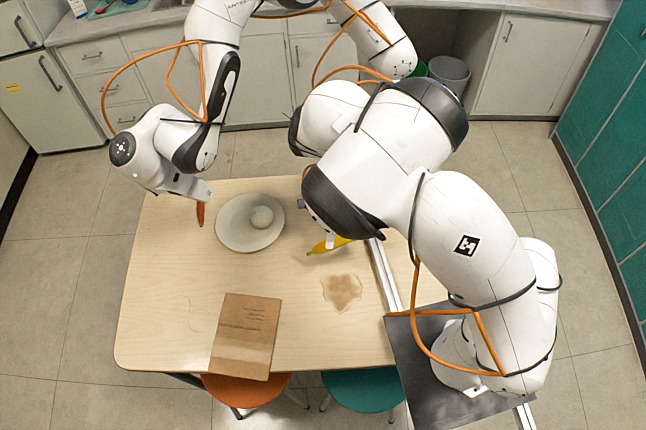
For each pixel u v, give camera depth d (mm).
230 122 2167
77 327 1638
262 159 2170
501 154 2165
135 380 1513
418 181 396
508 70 1916
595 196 1818
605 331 1569
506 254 391
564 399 1421
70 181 2136
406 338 852
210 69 661
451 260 382
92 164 2204
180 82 1887
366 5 767
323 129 470
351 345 883
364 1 759
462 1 1542
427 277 972
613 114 1608
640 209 1482
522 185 2040
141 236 1054
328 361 864
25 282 1764
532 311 441
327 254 1014
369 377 1110
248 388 1096
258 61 1825
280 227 1044
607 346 1529
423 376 804
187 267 1000
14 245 1892
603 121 1692
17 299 1709
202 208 1081
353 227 415
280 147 2216
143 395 1479
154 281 978
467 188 368
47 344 1585
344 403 1073
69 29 1562
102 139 2189
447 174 388
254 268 996
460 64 2158
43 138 2089
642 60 1351
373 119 407
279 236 1046
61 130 2055
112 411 1434
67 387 1479
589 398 1411
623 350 1511
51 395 1453
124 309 934
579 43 1739
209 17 626
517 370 450
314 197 416
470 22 2004
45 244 1893
